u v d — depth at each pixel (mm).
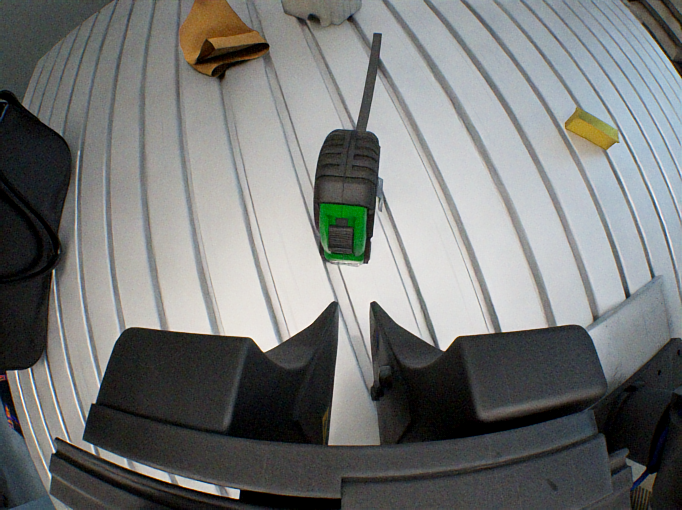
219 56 268
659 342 187
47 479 198
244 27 271
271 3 299
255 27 305
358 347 232
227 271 237
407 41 272
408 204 238
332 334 115
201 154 259
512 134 246
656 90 253
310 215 254
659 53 270
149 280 240
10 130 165
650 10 816
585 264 220
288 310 228
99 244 250
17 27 289
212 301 245
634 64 262
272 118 261
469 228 232
